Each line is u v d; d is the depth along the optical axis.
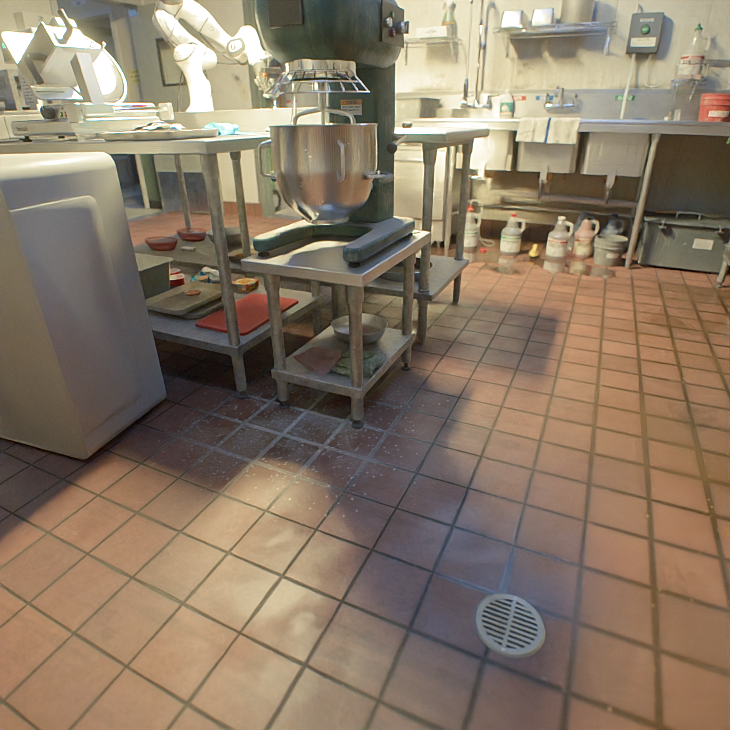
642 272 3.221
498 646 0.953
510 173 3.935
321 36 1.165
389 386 1.896
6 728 0.817
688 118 3.086
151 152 1.446
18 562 1.147
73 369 1.361
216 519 1.278
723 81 3.103
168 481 1.413
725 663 0.907
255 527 1.252
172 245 2.853
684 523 1.236
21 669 0.914
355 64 1.311
